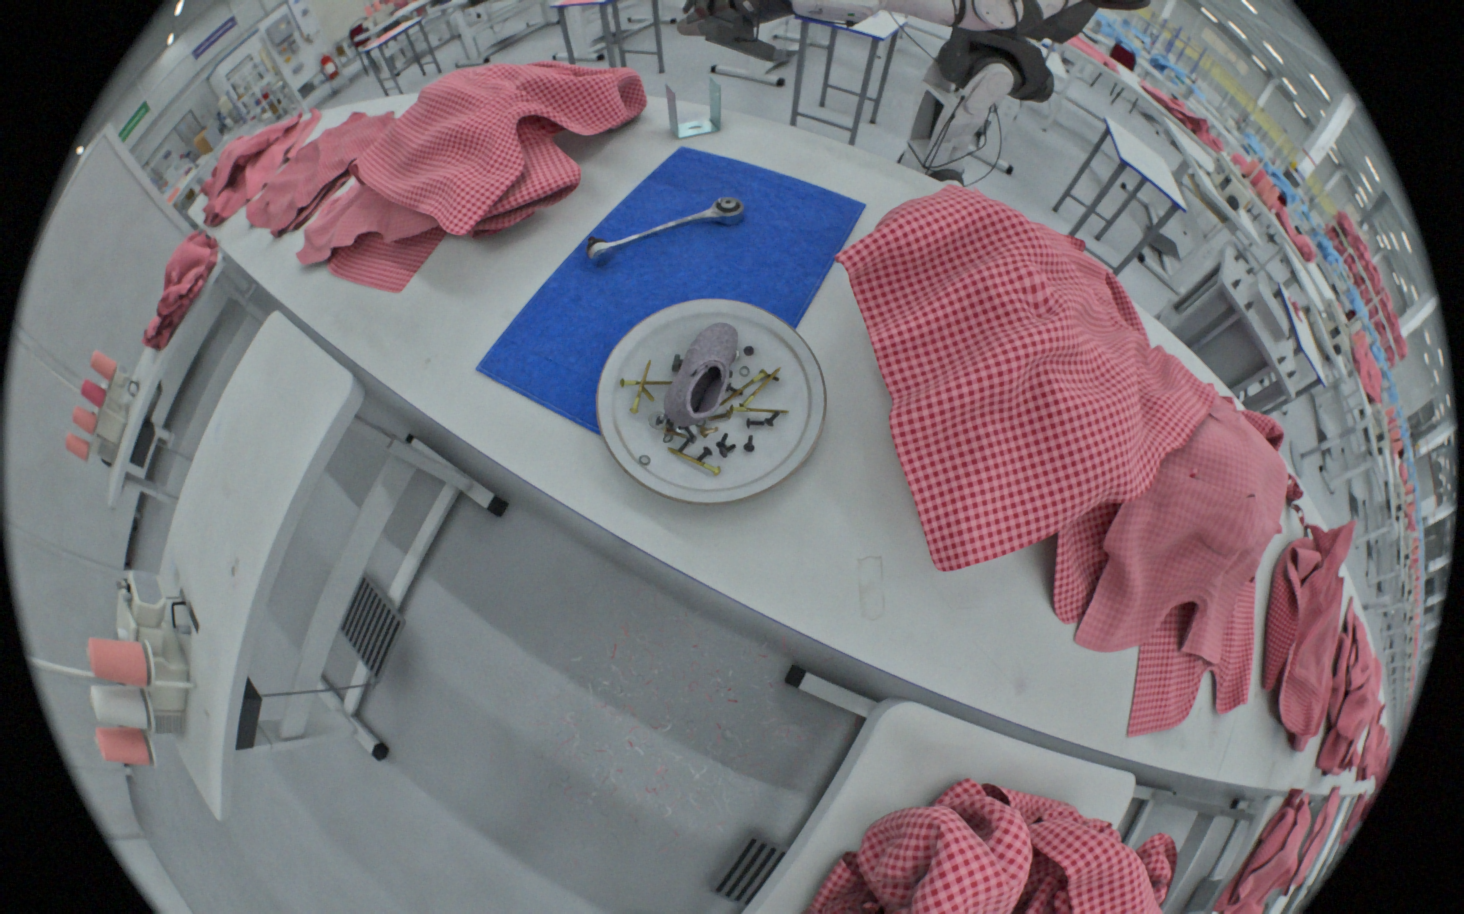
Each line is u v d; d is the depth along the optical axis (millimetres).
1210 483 364
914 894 239
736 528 519
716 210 642
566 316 609
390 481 936
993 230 425
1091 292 444
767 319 556
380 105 1000
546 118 631
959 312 447
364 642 1068
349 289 657
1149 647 450
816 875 381
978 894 207
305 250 682
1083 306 423
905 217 432
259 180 923
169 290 594
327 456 577
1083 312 447
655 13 1740
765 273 634
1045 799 378
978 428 435
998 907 199
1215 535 364
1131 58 2091
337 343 614
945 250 450
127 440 559
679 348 569
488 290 635
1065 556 467
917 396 451
